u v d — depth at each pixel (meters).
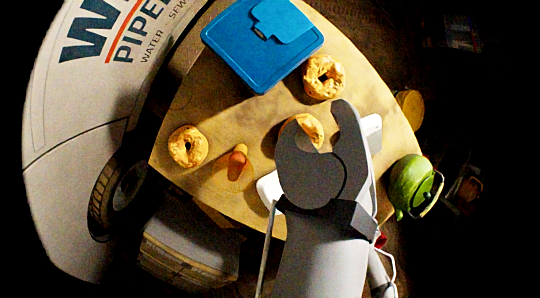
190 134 0.280
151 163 0.318
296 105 0.301
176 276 0.895
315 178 0.098
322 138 0.297
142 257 0.805
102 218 0.436
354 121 0.107
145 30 0.269
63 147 0.134
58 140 0.107
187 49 0.568
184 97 0.278
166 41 0.411
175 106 0.282
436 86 1.080
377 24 0.882
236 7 0.137
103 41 0.149
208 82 0.274
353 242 0.072
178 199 1.147
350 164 0.088
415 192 0.271
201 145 0.287
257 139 0.318
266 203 0.344
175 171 0.329
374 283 0.169
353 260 0.065
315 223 0.089
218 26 0.144
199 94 0.279
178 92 0.273
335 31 0.253
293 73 0.280
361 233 0.076
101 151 0.347
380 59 0.994
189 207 0.965
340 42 0.262
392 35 0.910
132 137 0.660
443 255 0.810
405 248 1.106
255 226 0.400
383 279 0.164
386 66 1.015
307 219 0.094
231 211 0.376
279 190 0.350
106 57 0.192
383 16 0.847
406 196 0.287
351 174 0.083
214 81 0.274
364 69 0.282
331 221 0.083
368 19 0.870
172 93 0.629
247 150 0.321
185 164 0.294
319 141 0.296
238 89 0.283
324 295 0.053
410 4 0.736
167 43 0.424
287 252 0.087
